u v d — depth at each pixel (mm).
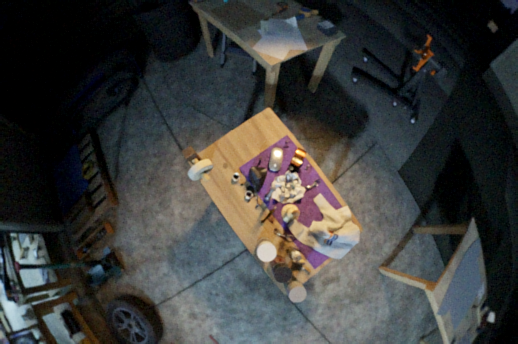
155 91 1876
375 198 1664
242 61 1976
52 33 1389
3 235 591
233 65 1959
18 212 798
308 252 814
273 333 1366
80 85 1592
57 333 1016
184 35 1716
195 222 1586
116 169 1668
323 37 1101
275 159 879
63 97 1466
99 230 1468
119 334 1097
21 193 925
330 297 1453
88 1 1533
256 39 1069
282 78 1928
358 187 1684
